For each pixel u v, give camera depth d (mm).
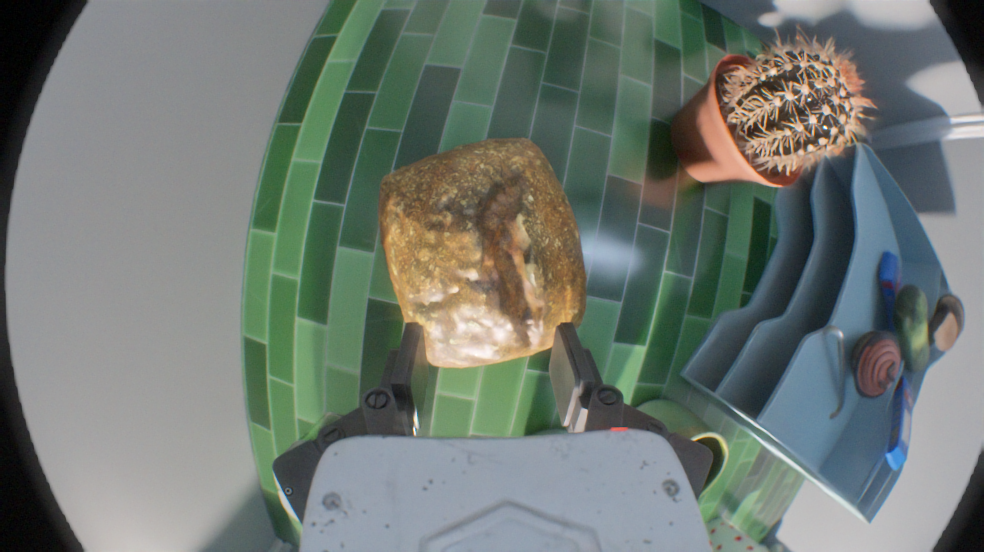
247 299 268
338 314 277
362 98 261
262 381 276
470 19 261
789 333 241
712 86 186
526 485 66
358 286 276
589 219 285
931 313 115
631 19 270
